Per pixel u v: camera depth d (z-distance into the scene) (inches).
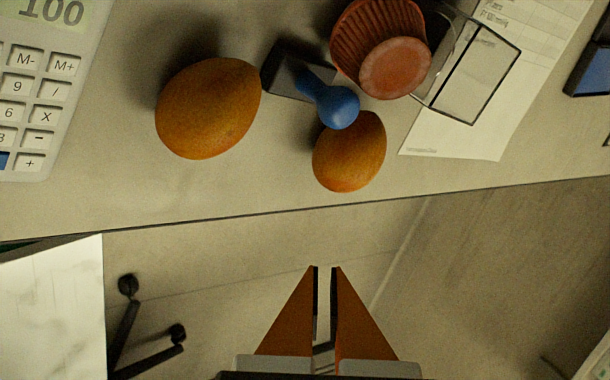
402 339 114.42
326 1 19.21
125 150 17.79
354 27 18.46
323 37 20.00
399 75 18.75
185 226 75.14
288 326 9.21
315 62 19.42
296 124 21.56
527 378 97.75
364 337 9.06
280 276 93.93
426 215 108.89
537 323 96.03
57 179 16.97
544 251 94.53
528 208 95.87
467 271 104.03
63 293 29.02
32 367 30.54
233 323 93.42
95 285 29.98
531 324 96.72
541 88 31.03
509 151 32.87
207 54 17.63
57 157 16.58
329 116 18.17
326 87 18.62
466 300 104.51
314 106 21.60
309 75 19.19
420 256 110.32
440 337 108.60
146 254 73.80
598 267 89.09
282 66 18.63
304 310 9.60
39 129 15.16
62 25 13.89
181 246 76.73
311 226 91.40
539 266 95.23
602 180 87.96
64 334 30.59
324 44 20.20
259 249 86.85
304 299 9.88
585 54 31.37
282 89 19.17
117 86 16.46
